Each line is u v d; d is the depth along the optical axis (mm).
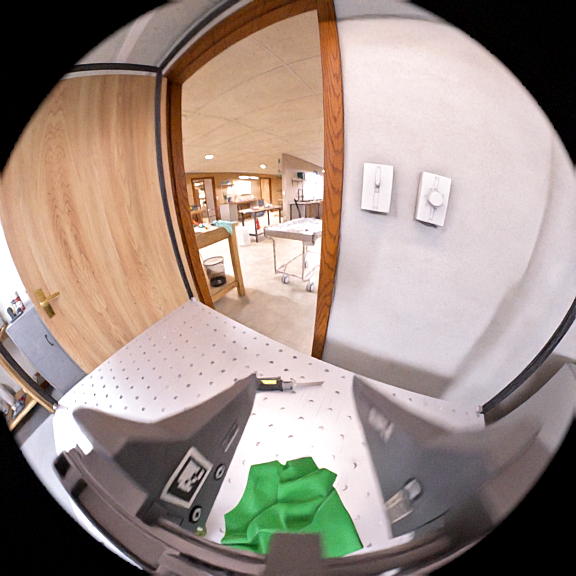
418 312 443
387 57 127
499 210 190
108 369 373
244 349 527
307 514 138
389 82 176
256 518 136
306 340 1490
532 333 197
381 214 380
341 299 572
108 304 593
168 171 676
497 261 241
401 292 448
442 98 136
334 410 347
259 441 288
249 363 471
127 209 567
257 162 4778
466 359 395
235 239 1740
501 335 286
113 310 623
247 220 7294
